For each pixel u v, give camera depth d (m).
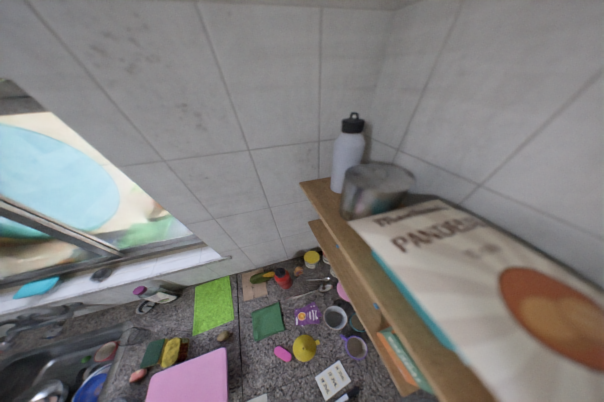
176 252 0.871
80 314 0.868
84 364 0.828
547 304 0.159
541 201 0.231
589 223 0.201
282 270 0.811
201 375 0.625
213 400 0.576
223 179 0.507
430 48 0.295
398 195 0.308
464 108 0.277
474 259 0.190
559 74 0.188
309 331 0.792
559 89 0.191
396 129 0.415
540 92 0.204
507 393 0.132
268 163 0.510
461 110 0.282
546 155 0.215
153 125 0.357
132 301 0.925
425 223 0.248
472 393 0.195
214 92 0.345
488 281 0.172
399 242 0.229
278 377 0.675
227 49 0.304
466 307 0.165
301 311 0.854
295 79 0.369
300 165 0.551
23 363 0.765
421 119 0.349
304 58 0.346
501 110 0.239
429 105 0.326
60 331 0.695
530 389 0.127
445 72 0.286
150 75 0.301
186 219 0.585
